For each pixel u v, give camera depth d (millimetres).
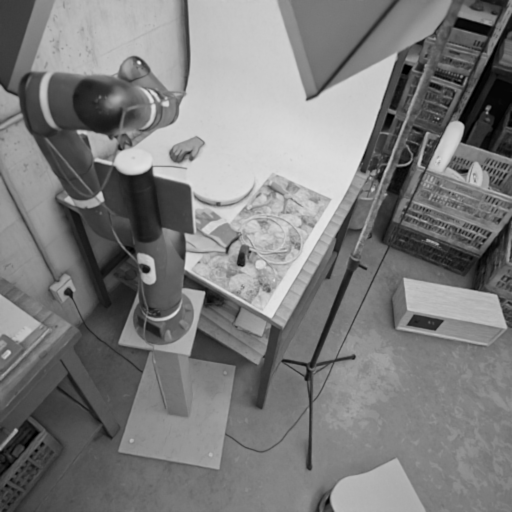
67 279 1840
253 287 1394
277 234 1568
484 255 2590
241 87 1919
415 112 857
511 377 2145
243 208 1649
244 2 1658
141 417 1848
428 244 2541
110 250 2118
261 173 1811
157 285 1087
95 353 2044
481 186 2282
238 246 1511
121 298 2268
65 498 1632
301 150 1855
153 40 1776
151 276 1058
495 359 2208
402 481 1559
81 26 1423
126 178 825
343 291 1350
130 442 1766
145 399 1902
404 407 1991
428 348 2219
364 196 2454
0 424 1074
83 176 918
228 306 1972
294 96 1807
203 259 1457
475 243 2384
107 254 2108
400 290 2284
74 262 1898
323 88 721
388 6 620
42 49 1326
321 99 1749
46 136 778
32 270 1679
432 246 2532
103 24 1504
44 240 1672
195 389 1952
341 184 1777
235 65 1872
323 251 1539
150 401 1898
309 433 1779
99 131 755
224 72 1925
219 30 1801
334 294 2406
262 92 1878
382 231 2791
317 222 1634
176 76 2028
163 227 998
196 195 1654
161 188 896
